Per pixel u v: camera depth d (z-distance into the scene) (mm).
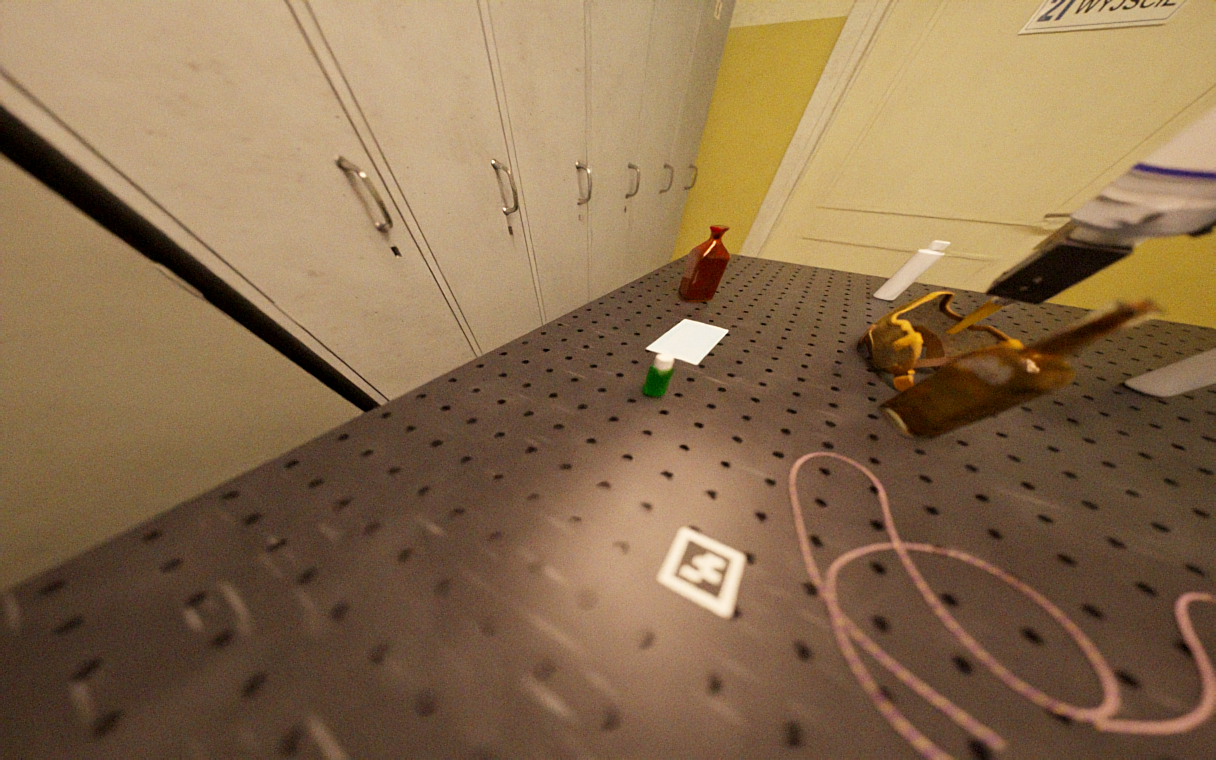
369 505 268
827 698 182
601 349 498
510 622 205
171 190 316
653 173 1068
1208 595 235
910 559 248
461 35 441
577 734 167
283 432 528
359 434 333
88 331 320
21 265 274
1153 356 552
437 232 562
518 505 274
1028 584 237
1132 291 1039
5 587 366
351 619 204
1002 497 299
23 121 247
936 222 1201
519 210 690
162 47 274
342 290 488
